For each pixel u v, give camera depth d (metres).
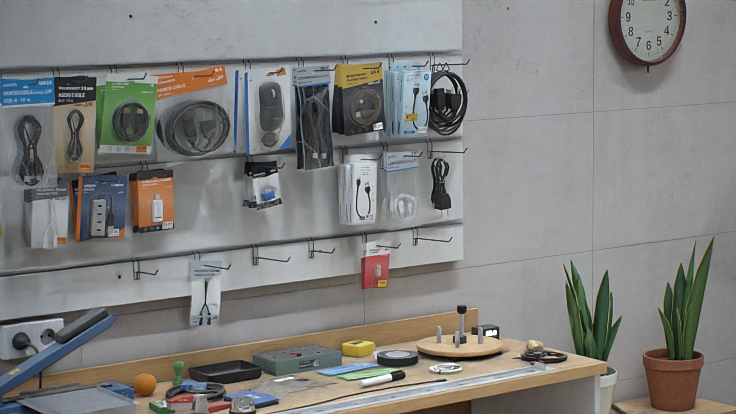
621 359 4.817
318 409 3.635
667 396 4.691
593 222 4.697
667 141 4.836
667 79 4.811
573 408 4.153
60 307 3.727
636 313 4.834
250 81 3.840
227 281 3.975
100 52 3.721
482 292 4.484
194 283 3.880
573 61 4.591
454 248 4.372
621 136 4.727
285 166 4.038
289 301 4.122
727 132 4.980
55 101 3.583
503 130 4.470
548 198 4.589
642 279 4.834
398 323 4.306
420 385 3.852
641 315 4.846
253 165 3.926
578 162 4.640
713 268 5.005
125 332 3.864
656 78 4.784
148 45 3.789
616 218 4.748
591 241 4.700
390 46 4.185
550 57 4.541
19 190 3.641
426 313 4.379
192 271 3.874
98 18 3.709
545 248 4.601
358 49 4.129
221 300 4.007
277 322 4.108
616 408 4.716
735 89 4.982
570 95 4.598
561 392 4.184
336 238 4.147
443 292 4.406
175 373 3.933
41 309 3.700
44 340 3.721
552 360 4.056
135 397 3.773
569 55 4.580
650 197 4.819
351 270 4.185
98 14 3.708
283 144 3.942
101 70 3.726
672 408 4.698
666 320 4.754
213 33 3.884
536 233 4.576
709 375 5.042
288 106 3.925
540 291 4.606
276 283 4.057
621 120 4.720
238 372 3.896
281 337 4.119
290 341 4.115
